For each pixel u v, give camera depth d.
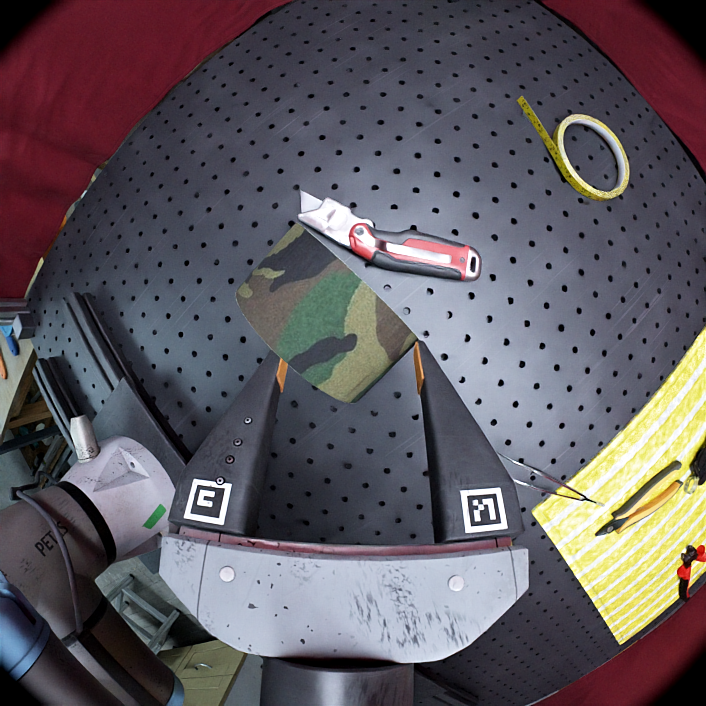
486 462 0.130
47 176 0.236
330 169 0.263
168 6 0.168
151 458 0.270
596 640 0.270
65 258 0.313
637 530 0.248
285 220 0.272
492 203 0.247
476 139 0.242
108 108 0.234
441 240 0.239
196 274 0.288
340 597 0.090
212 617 0.082
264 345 0.286
